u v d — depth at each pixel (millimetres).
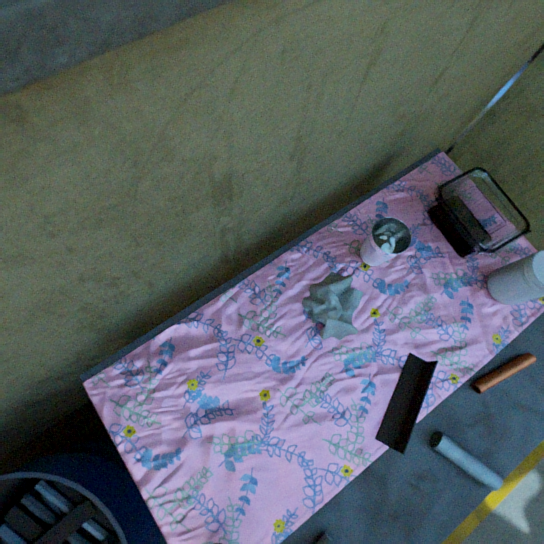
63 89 244
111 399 600
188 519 555
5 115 236
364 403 627
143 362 622
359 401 628
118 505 651
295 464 589
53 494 790
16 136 252
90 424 1142
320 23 342
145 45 254
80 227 382
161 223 480
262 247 880
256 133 436
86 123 278
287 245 712
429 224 749
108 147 312
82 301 532
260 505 567
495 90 971
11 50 177
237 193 543
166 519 551
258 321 659
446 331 679
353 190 951
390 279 704
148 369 619
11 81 189
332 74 428
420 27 459
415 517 578
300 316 668
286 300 676
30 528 767
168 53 270
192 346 637
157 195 419
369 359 652
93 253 440
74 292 494
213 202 520
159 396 607
